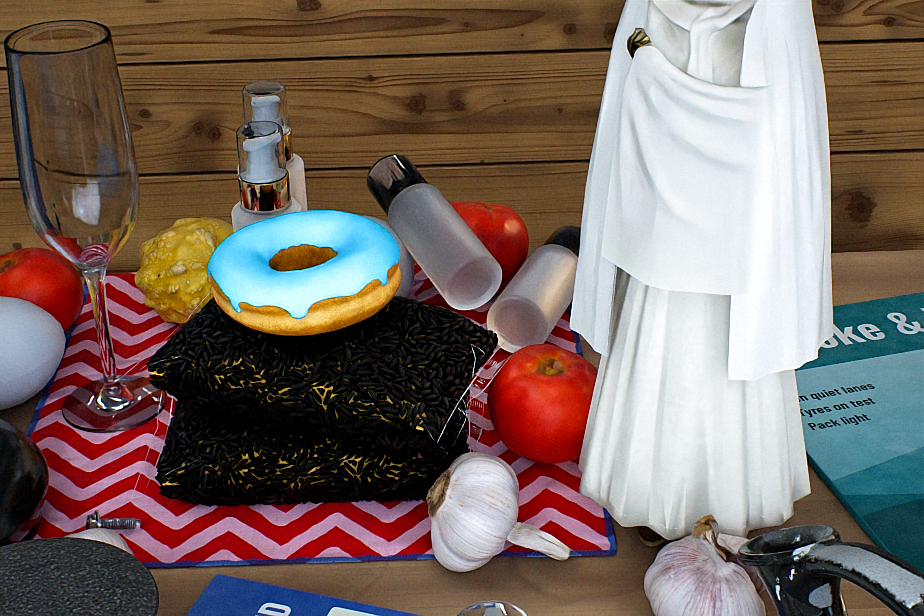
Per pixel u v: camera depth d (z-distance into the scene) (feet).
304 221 2.640
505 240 3.133
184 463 2.577
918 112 5.043
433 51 4.909
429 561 2.468
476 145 5.064
